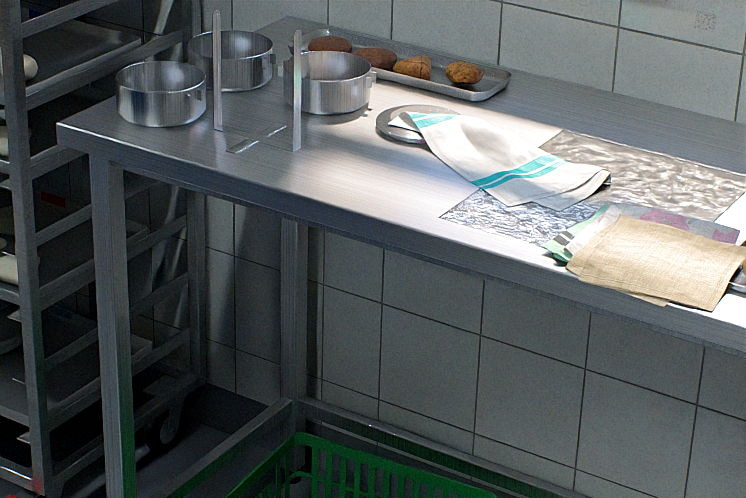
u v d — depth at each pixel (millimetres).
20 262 2748
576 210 2222
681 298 2001
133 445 2709
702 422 2758
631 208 2177
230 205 3137
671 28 2526
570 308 2814
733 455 2750
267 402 3278
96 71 2800
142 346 3205
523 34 2667
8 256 2926
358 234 2214
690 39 2517
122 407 2655
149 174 2430
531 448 2970
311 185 2269
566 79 2655
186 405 3403
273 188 2264
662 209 2232
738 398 2705
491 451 3022
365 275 3026
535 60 2673
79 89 3043
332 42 2705
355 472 3040
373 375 3105
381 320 3045
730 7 2464
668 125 2493
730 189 2295
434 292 2956
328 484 3082
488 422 3000
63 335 3242
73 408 2992
